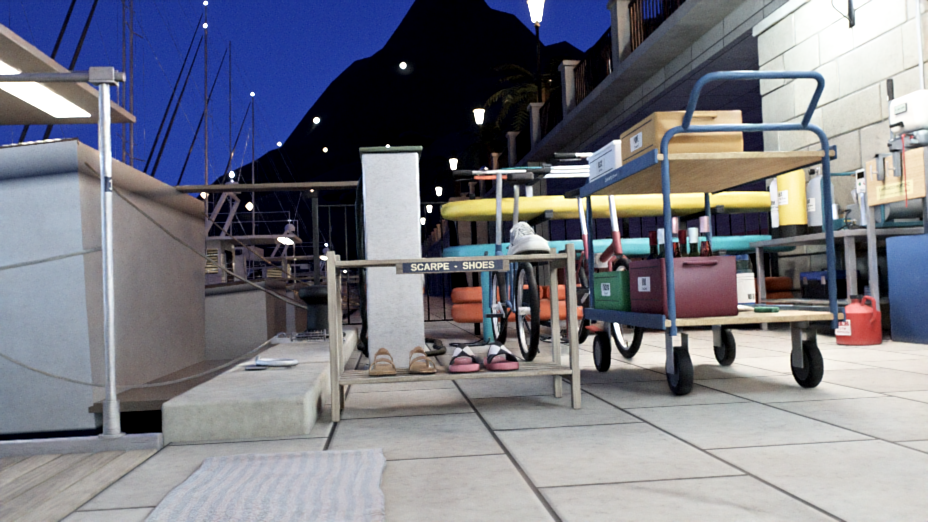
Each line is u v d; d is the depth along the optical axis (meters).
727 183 3.284
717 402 2.461
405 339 3.730
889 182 4.226
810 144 6.118
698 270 2.667
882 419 2.074
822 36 5.899
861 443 1.793
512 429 2.130
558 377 2.693
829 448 1.753
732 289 2.675
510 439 1.992
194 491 1.550
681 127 2.586
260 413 2.158
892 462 1.603
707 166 2.763
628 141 2.942
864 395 2.491
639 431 2.034
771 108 6.701
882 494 1.375
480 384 3.138
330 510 1.381
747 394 2.605
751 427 2.032
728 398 2.534
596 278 3.452
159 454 1.968
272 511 1.390
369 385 3.242
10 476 1.766
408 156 3.765
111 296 2.054
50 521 1.392
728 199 5.828
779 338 4.880
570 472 1.620
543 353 4.442
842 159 5.693
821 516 1.264
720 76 2.448
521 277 4.118
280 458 1.830
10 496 1.582
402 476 1.640
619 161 3.129
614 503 1.382
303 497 1.476
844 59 5.634
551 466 1.680
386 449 1.925
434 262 2.407
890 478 1.480
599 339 3.385
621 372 3.370
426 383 3.238
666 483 1.504
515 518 1.315
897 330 4.313
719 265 2.674
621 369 3.485
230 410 2.151
